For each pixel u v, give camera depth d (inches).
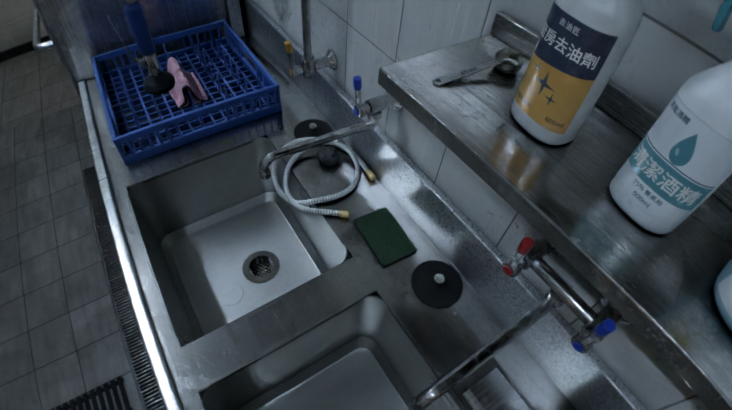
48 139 90.26
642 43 15.98
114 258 71.46
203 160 43.57
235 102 44.44
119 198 38.98
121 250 34.56
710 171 10.93
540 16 19.85
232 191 49.65
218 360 29.61
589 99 14.41
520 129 17.02
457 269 35.88
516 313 30.70
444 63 20.09
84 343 60.43
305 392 38.45
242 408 36.31
